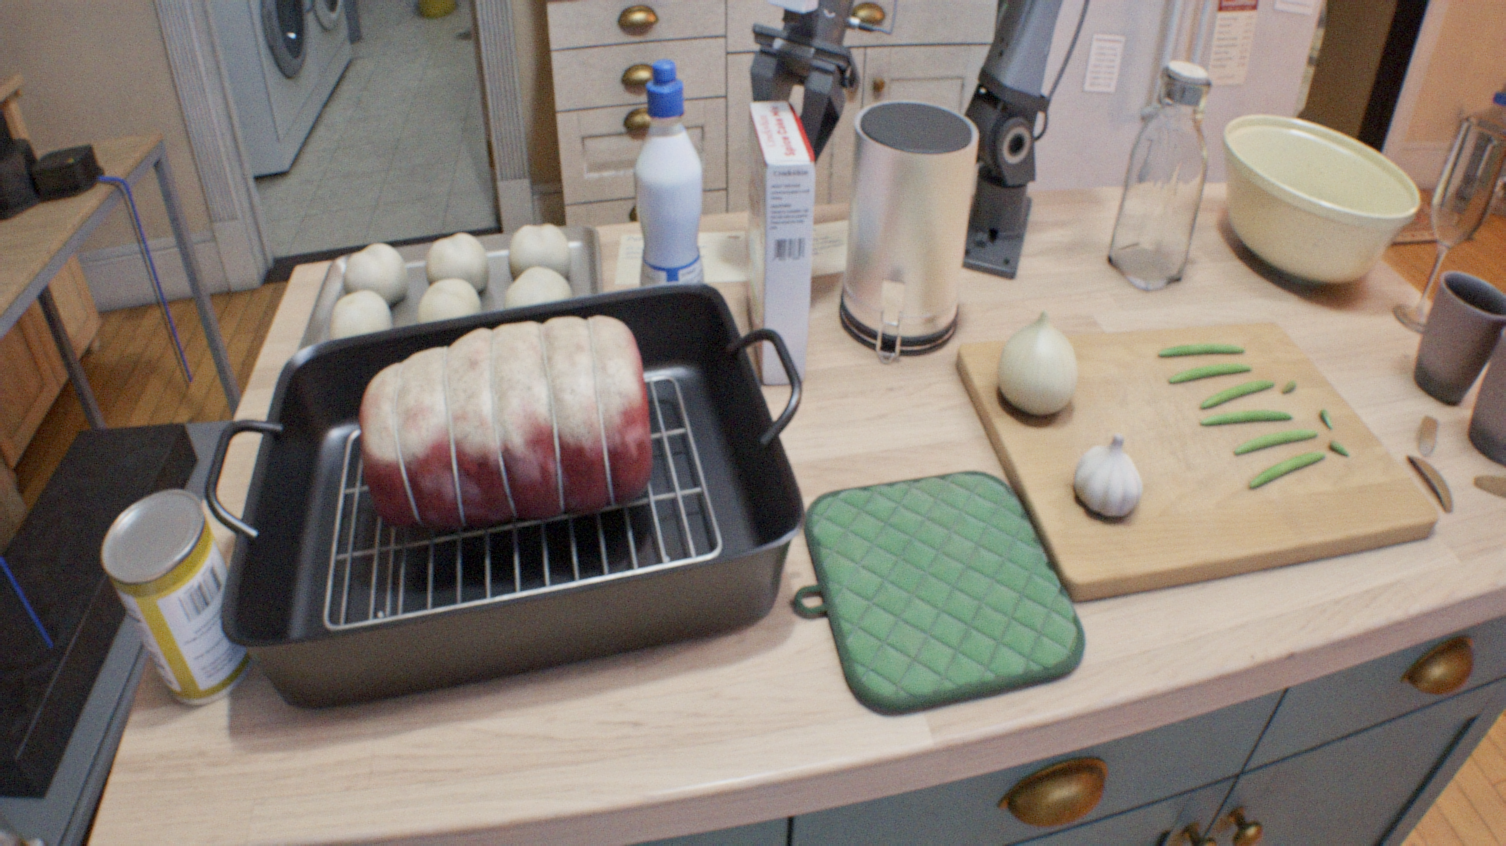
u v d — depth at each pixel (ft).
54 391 7.487
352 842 1.663
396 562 2.178
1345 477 2.290
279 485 2.146
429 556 2.094
